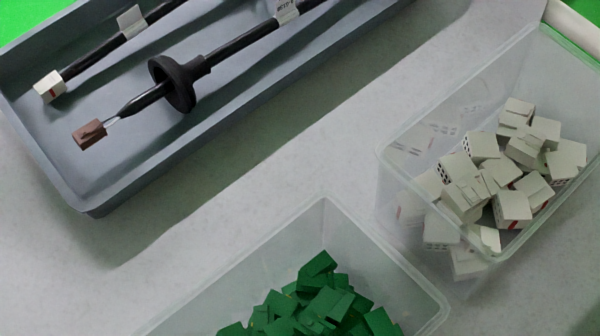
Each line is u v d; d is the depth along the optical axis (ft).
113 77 1.995
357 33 2.026
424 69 2.005
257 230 1.727
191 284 1.649
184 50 2.046
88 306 1.618
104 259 1.686
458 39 2.071
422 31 2.090
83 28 2.090
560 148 1.752
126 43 2.069
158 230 1.730
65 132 1.890
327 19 2.107
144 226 1.736
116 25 2.113
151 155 1.842
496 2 2.163
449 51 2.044
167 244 1.708
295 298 1.547
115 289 1.642
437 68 2.007
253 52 2.036
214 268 1.672
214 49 2.046
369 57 2.032
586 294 1.612
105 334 1.579
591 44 1.970
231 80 1.979
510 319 1.585
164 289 1.642
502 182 1.700
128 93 1.961
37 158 1.719
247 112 1.900
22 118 1.917
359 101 1.943
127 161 1.833
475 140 1.761
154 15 2.020
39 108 1.939
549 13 2.039
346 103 1.939
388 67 2.010
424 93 1.956
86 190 1.785
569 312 1.588
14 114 1.799
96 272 1.667
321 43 1.913
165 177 1.815
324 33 2.074
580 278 1.636
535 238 1.700
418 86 1.970
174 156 1.780
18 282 1.651
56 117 1.919
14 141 1.888
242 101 1.805
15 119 1.790
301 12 2.038
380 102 1.940
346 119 1.909
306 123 1.903
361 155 1.844
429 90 1.962
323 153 1.849
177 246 1.705
